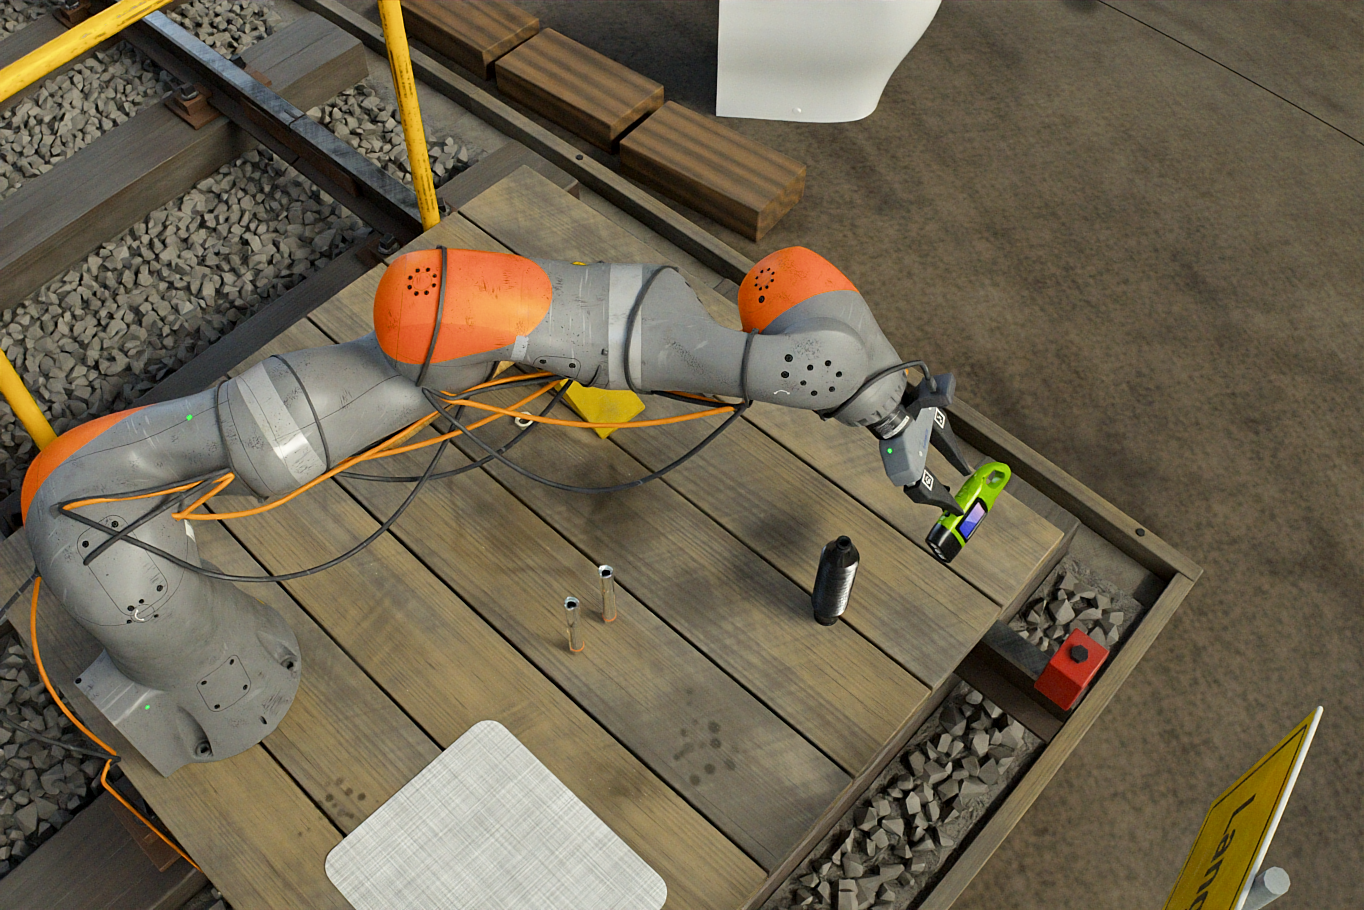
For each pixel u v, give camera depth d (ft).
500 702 4.961
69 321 8.476
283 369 4.004
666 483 5.606
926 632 5.130
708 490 5.554
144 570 3.816
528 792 4.729
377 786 4.748
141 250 8.771
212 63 8.945
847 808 6.386
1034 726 6.194
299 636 5.133
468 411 5.820
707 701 4.960
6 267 8.353
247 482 4.021
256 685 4.738
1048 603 7.124
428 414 4.395
